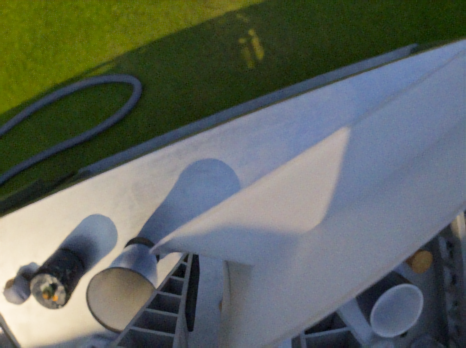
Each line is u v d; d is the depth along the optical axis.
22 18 1.288
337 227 0.081
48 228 0.537
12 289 0.504
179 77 1.386
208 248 0.077
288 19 1.377
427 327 0.625
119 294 0.476
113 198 0.538
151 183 0.538
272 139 0.541
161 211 0.546
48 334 0.569
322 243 0.080
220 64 1.389
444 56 0.538
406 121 0.079
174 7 1.338
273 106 0.533
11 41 1.297
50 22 1.304
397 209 0.077
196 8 1.345
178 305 0.132
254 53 1.391
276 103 0.534
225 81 1.401
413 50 1.209
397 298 0.579
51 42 1.319
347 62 1.422
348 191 0.083
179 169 0.538
